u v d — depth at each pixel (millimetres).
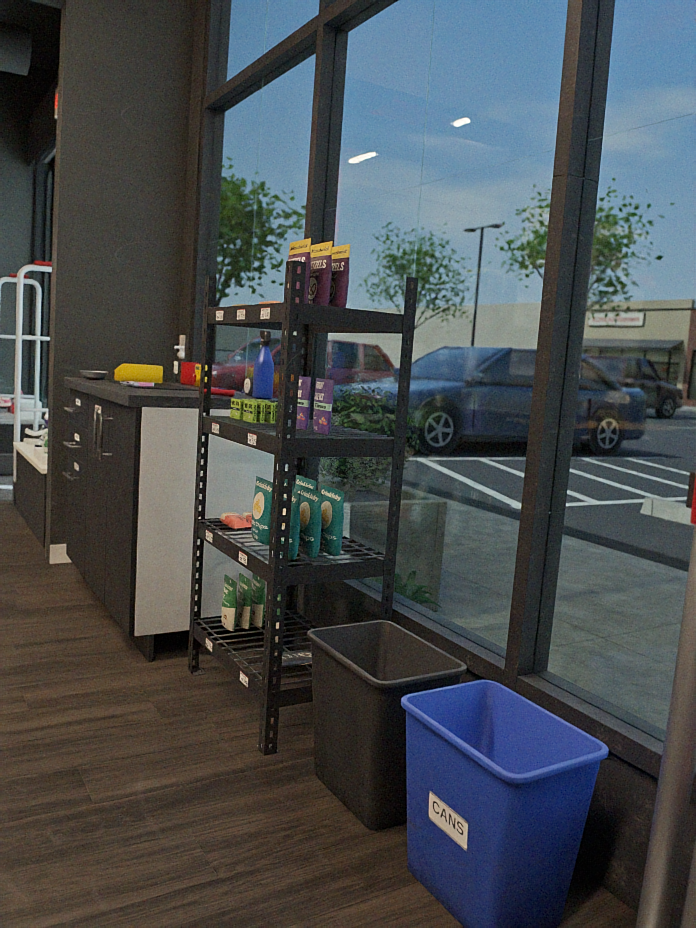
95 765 1938
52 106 5785
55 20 5755
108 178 3575
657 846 1184
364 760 1741
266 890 1523
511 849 1343
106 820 1712
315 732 1949
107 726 2146
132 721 2187
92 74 3469
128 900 1463
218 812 1778
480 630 3179
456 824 1450
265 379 2715
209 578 2681
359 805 1776
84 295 3600
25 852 1577
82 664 2553
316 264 2075
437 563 3336
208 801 1820
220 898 1489
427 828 1538
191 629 2542
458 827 1445
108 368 3707
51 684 2383
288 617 2745
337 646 1994
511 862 1351
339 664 1811
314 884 1552
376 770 1715
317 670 1914
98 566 2934
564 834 1411
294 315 1910
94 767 1929
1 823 1667
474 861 1410
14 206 6856
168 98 3658
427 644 1910
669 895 1186
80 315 3604
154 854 1608
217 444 2624
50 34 6029
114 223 3620
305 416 2206
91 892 1476
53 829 1663
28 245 6965
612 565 4453
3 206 6810
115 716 2209
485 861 1381
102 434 2715
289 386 1932
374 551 2246
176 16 3618
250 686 2131
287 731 2198
